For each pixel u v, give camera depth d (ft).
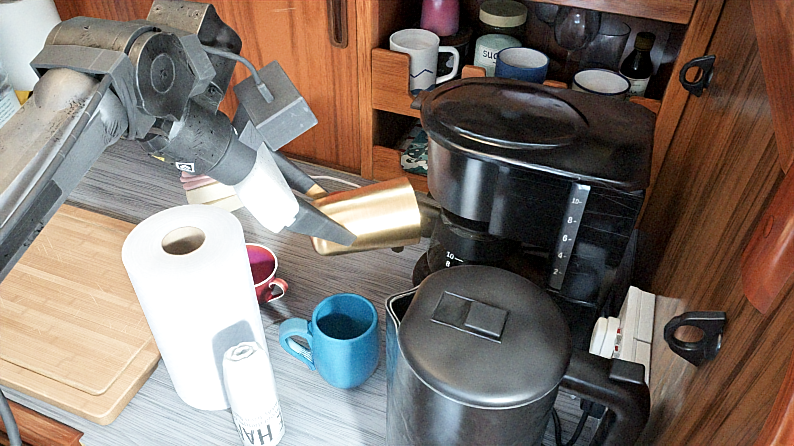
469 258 2.460
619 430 1.535
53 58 1.157
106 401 2.313
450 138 2.059
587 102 2.270
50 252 2.946
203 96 1.501
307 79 3.301
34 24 3.364
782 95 1.196
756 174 1.296
